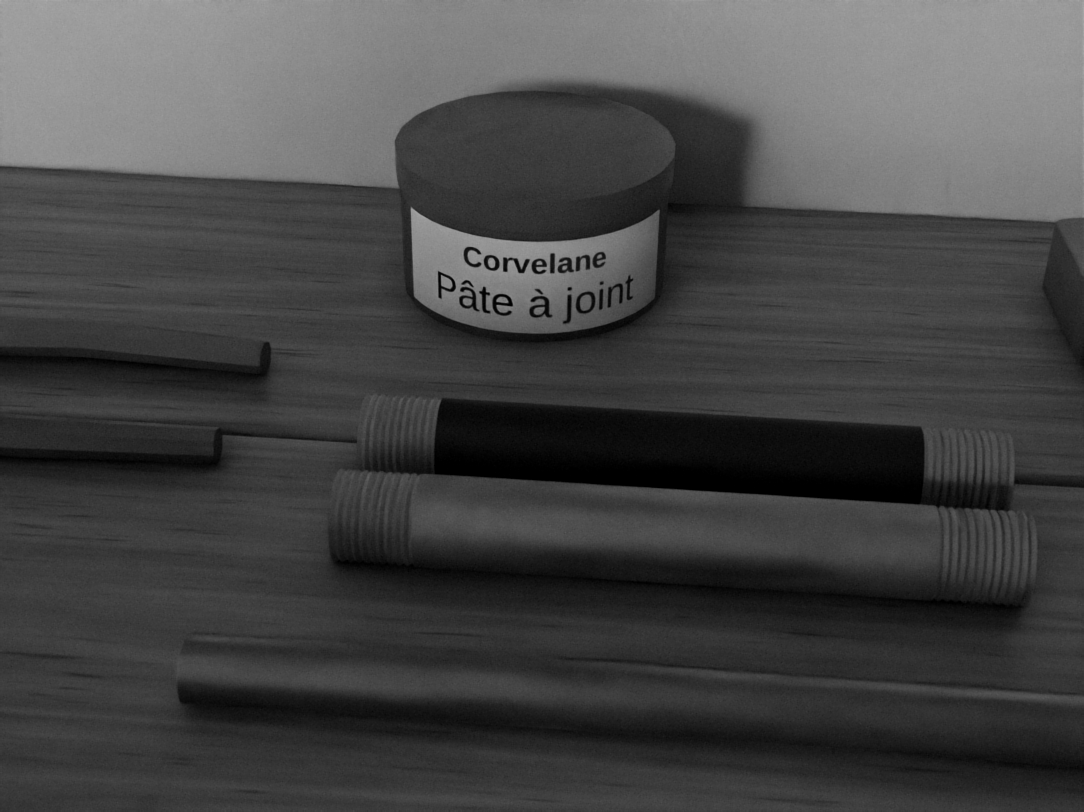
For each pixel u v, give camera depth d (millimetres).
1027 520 349
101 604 348
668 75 504
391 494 352
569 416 378
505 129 458
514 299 439
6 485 384
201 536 369
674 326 456
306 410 415
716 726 310
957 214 522
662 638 343
